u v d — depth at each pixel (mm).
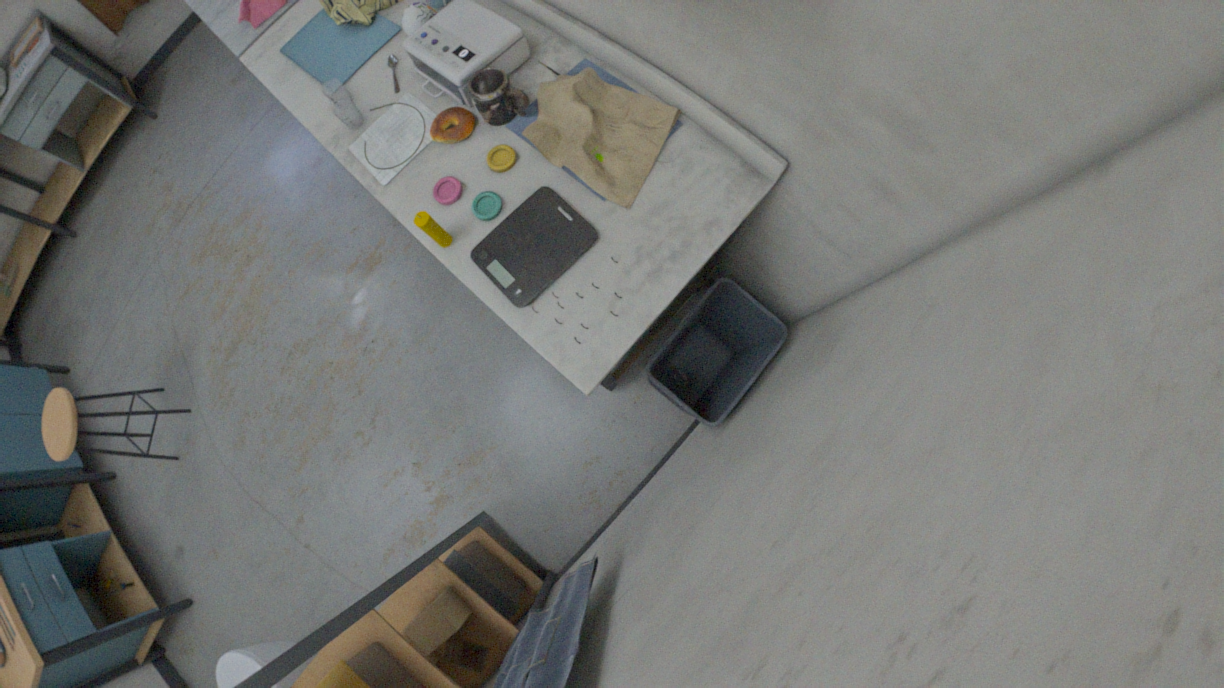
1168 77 221
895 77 491
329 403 1694
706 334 1742
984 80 396
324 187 1828
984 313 420
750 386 1310
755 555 509
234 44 948
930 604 235
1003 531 224
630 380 1722
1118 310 231
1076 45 279
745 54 654
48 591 891
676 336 1286
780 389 993
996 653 168
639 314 839
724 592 498
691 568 644
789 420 784
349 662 753
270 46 941
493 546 1497
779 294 1355
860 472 445
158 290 1757
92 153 1677
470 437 1686
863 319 810
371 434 1680
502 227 842
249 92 1921
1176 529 118
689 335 1741
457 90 886
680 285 848
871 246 834
